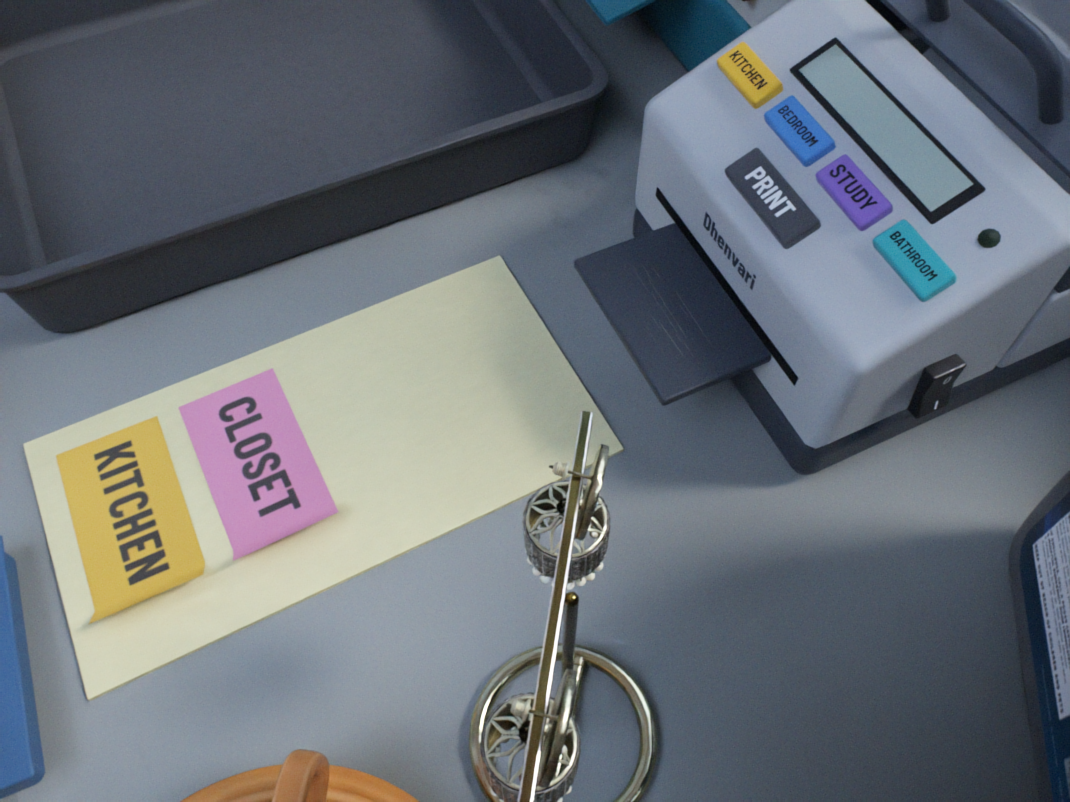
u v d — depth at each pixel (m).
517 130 0.465
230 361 0.442
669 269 0.400
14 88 0.537
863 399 0.348
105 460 0.411
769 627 0.373
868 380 0.334
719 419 0.424
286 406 0.425
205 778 0.344
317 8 0.575
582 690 0.360
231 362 0.438
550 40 0.507
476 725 0.347
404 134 0.516
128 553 0.387
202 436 0.417
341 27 0.565
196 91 0.536
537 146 0.482
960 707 0.356
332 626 0.374
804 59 0.374
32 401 0.430
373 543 0.390
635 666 0.365
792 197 0.352
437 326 0.449
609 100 0.536
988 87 0.399
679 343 0.380
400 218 0.484
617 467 0.411
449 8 0.575
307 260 0.474
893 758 0.347
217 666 0.365
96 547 0.389
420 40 0.559
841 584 0.382
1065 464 0.411
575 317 0.455
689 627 0.373
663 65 0.552
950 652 0.367
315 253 0.476
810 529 0.395
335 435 0.417
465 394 0.428
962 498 0.403
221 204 0.489
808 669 0.364
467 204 0.494
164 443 0.415
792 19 0.384
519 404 0.426
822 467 0.393
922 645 0.369
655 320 0.386
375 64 0.547
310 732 0.352
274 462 0.410
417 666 0.365
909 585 0.382
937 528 0.395
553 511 0.248
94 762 0.347
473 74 0.542
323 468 0.409
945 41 0.413
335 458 0.411
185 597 0.378
